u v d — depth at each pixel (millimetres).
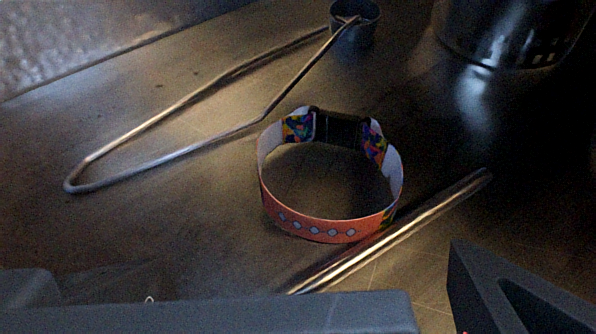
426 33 274
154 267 105
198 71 249
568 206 190
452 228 182
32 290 63
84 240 178
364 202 191
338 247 176
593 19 285
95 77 245
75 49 241
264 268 170
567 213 187
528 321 90
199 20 282
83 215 186
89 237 179
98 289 80
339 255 174
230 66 252
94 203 190
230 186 196
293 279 167
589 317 80
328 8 293
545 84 243
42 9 218
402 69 251
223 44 266
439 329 155
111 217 185
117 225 182
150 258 109
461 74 248
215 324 53
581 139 216
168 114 226
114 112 226
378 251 163
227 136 216
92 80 243
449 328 156
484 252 101
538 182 198
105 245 176
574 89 240
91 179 198
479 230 182
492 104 232
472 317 94
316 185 196
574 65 254
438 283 166
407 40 269
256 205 189
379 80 244
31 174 200
